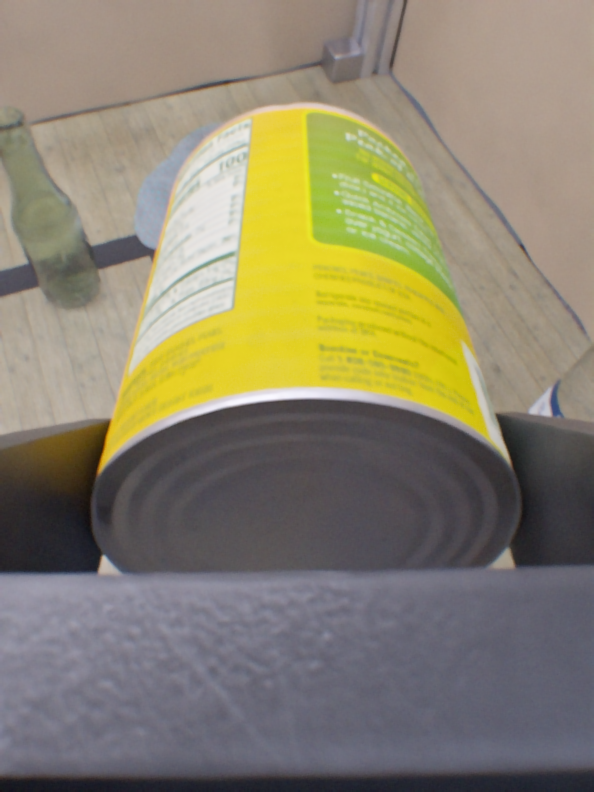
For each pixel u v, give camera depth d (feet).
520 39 1.796
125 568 0.383
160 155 2.178
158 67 2.235
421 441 0.292
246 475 0.309
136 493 0.321
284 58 2.417
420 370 0.294
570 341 1.914
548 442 0.305
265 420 0.278
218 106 2.331
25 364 1.732
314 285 0.319
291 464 0.303
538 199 1.963
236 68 2.379
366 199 0.399
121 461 0.300
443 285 0.386
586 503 0.264
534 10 1.710
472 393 0.316
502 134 2.013
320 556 0.370
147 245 1.966
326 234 0.355
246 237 0.360
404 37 2.342
